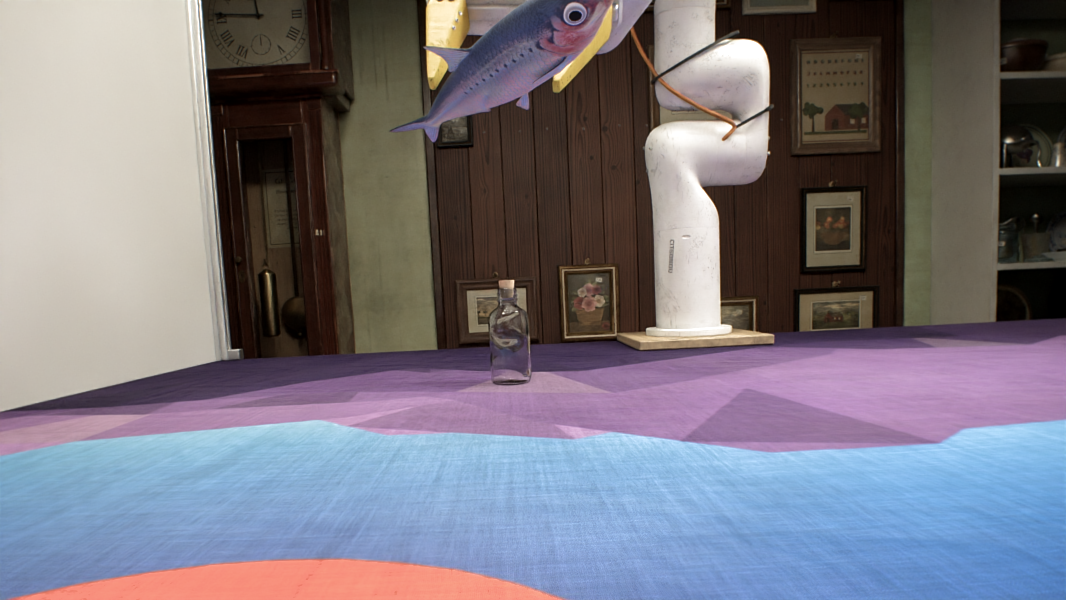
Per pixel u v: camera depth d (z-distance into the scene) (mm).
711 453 335
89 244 747
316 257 1951
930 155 2145
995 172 1867
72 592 201
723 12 2080
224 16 1890
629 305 2184
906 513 235
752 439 360
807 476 286
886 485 268
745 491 271
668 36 885
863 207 2127
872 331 1013
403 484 307
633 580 194
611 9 444
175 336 937
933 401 437
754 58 879
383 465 344
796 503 253
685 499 265
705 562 204
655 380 604
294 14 1889
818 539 216
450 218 2154
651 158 930
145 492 312
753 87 888
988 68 1857
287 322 2133
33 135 660
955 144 2024
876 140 2103
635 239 2160
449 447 378
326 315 1973
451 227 2157
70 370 704
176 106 967
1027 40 1847
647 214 2151
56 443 441
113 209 797
